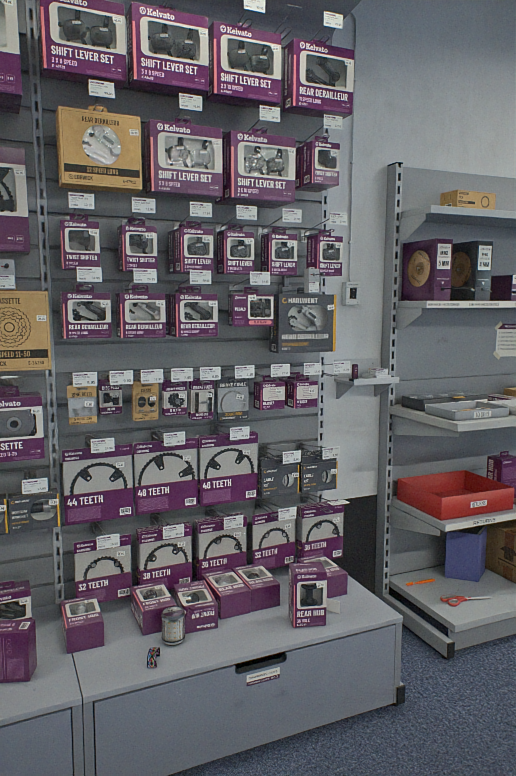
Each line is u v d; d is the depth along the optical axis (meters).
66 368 1.957
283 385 2.082
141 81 1.755
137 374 2.050
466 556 2.598
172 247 1.939
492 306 2.425
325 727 1.912
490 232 2.635
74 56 1.691
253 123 2.106
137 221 1.989
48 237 1.887
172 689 1.655
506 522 2.720
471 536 2.581
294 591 1.865
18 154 1.726
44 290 1.901
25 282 1.876
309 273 2.021
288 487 2.171
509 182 2.641
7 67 1.599
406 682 2.138
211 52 1.849
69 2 1.670
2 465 1.916
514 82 2.623
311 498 2.358
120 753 1.617
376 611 1.985
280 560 2.219
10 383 1.893
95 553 1.935
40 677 1.640
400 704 2.023
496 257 2.666
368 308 2.473
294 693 1.820
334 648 1.859
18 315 1.718
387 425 2.511
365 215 2.412
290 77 1.968
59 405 1.974
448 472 2.648
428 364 2.592
